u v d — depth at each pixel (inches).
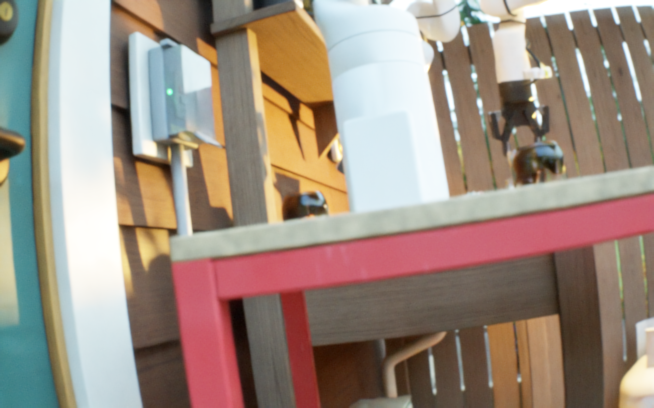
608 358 67.27
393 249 12.75
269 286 12.96
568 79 71.98
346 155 19.26
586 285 28.37
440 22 37.72
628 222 12.20
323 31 20.63
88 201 22.03
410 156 18.42
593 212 12.33
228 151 35.28
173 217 30.49
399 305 31.90
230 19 35.40
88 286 21.11
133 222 26.67
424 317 31.42
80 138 22.04
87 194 22.03
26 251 19.49
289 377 32.99
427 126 19.27
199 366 12.87
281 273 12.96
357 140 19.10
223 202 37.10
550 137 72.29
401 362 70.96
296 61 43.01
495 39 43.33
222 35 36.14
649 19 68.31
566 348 28.38
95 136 23.08
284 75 45.78
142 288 26.74
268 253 14.15
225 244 13.12
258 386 33.48
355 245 12.86
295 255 12.97
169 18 33.20
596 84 70.69
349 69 19.52
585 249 28.55
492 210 12.56
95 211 22.38
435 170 19.10
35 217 20.34
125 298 25.20
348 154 19.18
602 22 70.75
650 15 68.25
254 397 36.07
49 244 20.29
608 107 69.99
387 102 18.90
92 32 23.55
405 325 31.70
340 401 54.15
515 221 12.52
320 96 52.79
